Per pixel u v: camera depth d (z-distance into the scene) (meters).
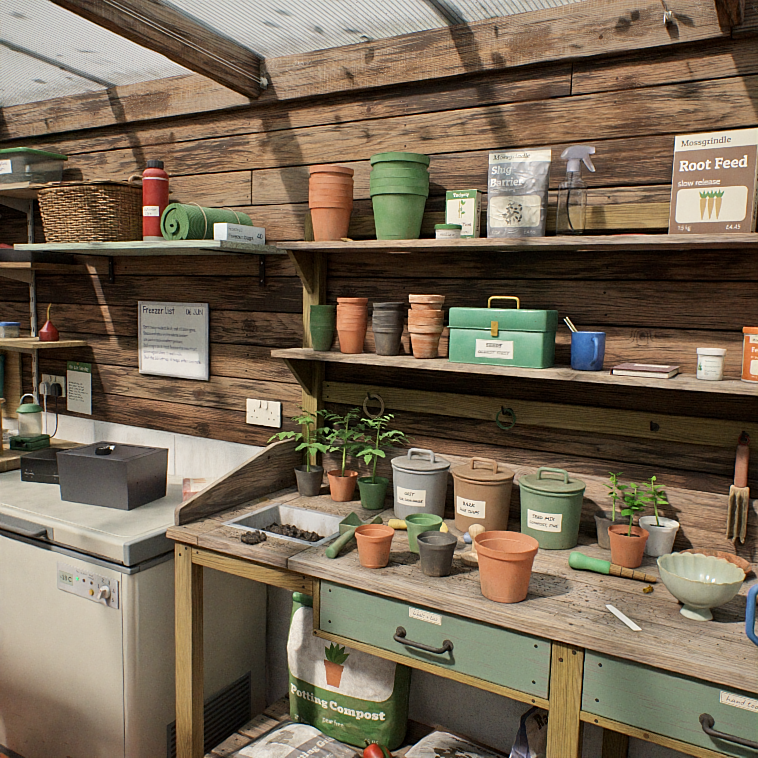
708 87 1.694
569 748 1.370
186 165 2.545
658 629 1.343
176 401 2.677
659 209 1.738
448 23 1.978
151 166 2.320
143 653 1.954
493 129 1.967
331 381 2.279
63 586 2.033
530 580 1.563
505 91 1.941
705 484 1.777
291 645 2.165
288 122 2.308
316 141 2.261
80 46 2.298
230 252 2.252
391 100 2.116
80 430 2.974
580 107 1.846
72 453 2.218
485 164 1.988
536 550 1.439
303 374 2.235
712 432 1.724
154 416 2.745
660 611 1.422
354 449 2.163
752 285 1.685
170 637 2.038
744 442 1.690
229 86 2.240
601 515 1.822
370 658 2.047
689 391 1.776
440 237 1.884
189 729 1.902
